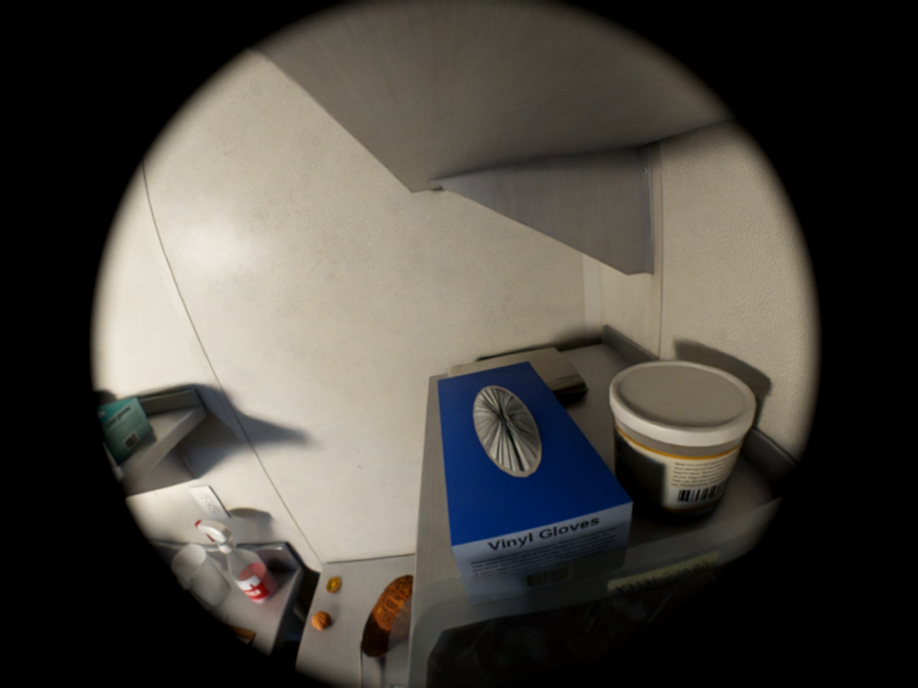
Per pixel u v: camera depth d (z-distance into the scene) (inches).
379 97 4.50
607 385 17.77
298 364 23.67
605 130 9.63
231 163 18.41
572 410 16.31
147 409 24.11
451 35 3.12
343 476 27.75
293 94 17.22
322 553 31.66
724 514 9.15
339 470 27.49
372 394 24.85
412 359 23.91
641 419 8.91
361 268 21.32
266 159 18.51
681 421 8.50
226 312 21.95
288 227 20.12
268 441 26.13
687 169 11.64
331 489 28.28
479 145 9.32
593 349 22.23
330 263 21.11
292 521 29.65
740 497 9.50
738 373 11.22
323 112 17.75
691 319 13.55
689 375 10.44
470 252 21.25
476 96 5.23
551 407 11.98
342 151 18.65
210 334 22.48
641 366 11.55
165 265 20.35
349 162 18.91
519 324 23.25
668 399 9.53
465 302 22.48
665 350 16.03
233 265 20.78
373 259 21.14
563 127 8.57
